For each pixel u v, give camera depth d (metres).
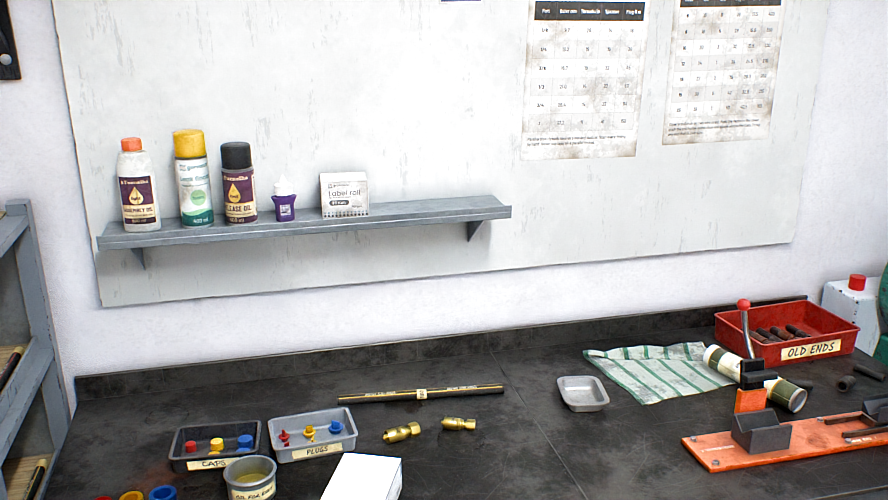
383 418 1.724
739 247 2.117
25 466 1.767
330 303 1.890
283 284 1.830
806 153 2.071
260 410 1.757
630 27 1.826
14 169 1.627
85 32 1.561
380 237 1.849
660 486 1.494
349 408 1.763
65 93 1.603
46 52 1.571
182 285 1.774
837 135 2.075
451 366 1.946
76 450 1.615
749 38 1.906
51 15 1.552
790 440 1.615
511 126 1.836
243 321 1.853
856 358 1.975
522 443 1.631
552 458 1.580
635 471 1.538
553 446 1.620
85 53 1.574
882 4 1.980
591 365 1.947
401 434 1.629
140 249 1.698
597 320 2.060
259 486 1.427
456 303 1.971
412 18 1.703
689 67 1.894
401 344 1.947
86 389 1.794
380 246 1.856
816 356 1.962
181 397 1.812
